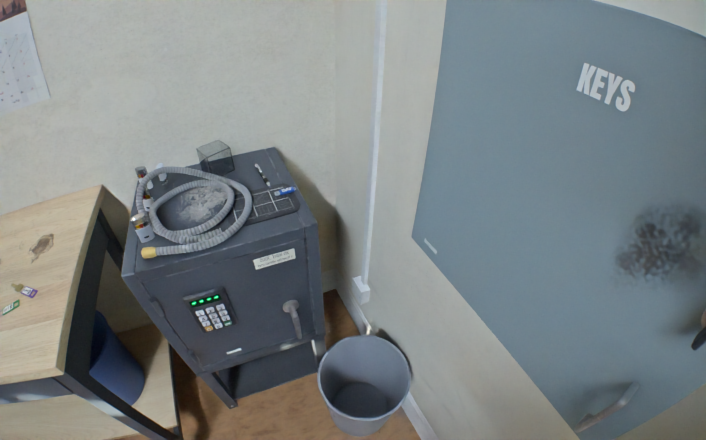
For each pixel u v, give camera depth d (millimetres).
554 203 291
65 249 616
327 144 1149
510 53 292
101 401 531
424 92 608
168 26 710
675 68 150
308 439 1041
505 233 368
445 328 746
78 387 477
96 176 833
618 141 212
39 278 536
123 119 788
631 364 221
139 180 802
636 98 187
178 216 731
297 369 1207
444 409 836
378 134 829
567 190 273
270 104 971
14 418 722
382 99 767
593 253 257
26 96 604
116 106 759
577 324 284
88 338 589
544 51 255
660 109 171
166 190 820
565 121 257
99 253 793
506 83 310
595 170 240
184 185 809
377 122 805
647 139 187
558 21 230
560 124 263
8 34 494
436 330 790
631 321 222
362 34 767
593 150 237
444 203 474
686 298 170
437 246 519
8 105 585
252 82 906
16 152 661
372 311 1234
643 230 204
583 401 279
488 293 420
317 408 1147
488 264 409
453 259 485
